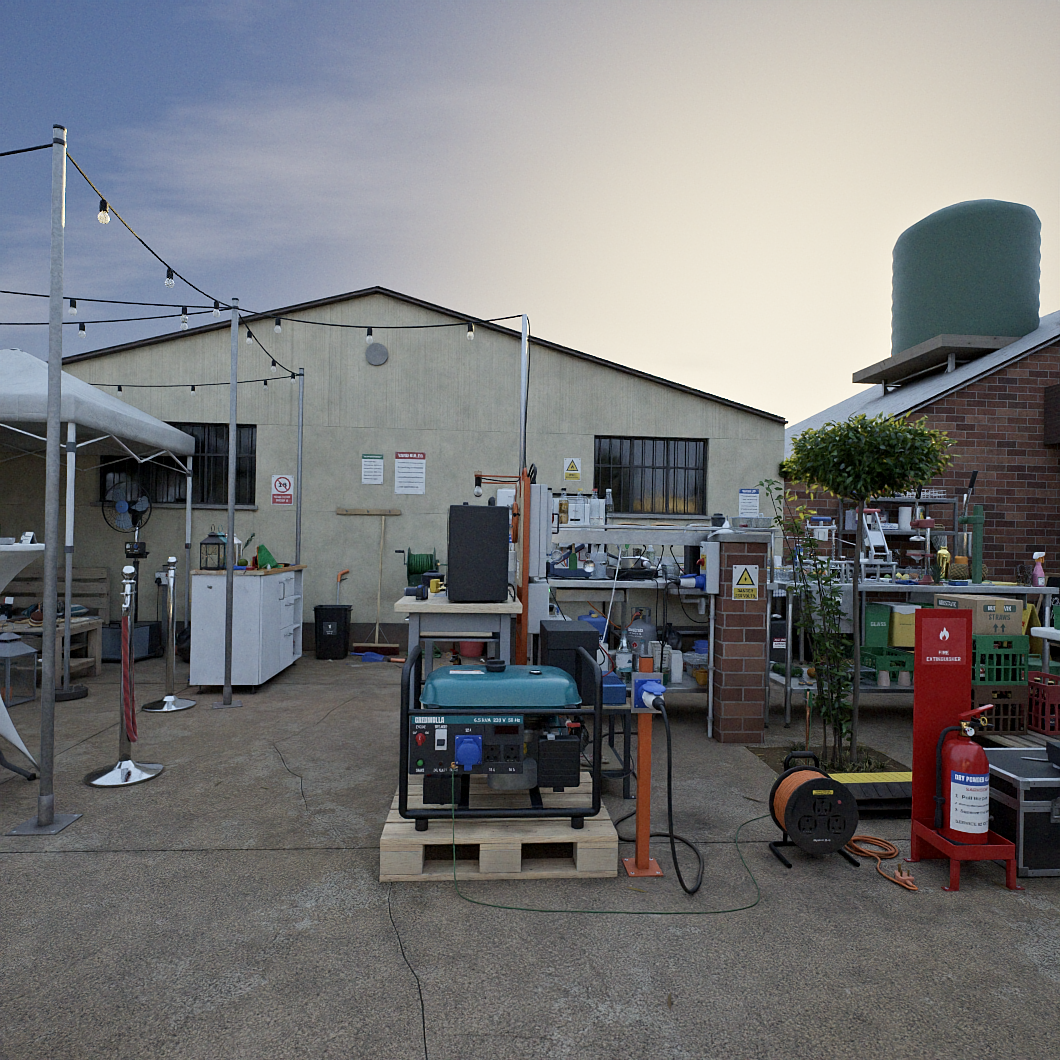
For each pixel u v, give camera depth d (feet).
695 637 22.587
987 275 29.258
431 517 21.967
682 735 12.999
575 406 22.323
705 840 8.447
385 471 21.856
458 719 7.533
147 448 21.156
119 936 6.214
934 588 13.785
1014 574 23.481
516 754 7.583
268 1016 5.222
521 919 6.617
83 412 15.310
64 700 14.683
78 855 7.745
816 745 12.520
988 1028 5.241
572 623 10.541
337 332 21.742
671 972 5.848
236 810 9.086
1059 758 7.960
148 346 21.301
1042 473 23.560
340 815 8.988
